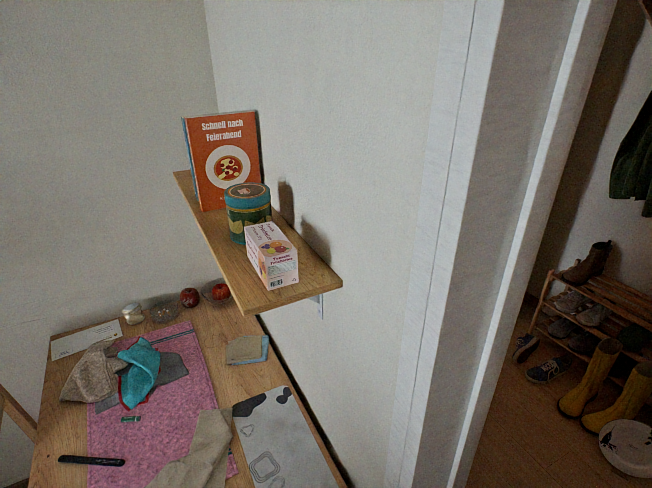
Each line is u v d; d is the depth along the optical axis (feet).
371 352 2.344
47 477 3.236
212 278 5.423
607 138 6.911
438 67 1.291
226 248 2.804
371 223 1.997
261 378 4.120
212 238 2.932
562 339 8.081
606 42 6.595
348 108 1.941
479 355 1.865
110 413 3.741
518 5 1.064
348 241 2.279
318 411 3.649
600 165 7.114
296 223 3.006
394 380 2.165
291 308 3.668
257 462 3.334
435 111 1.349
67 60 3.665
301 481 3.197
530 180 1.428
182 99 4.258
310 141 2.432
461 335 1.703
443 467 2.271
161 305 5.176
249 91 3.296
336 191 2.269
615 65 6.554
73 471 3.278
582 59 1.221
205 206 3.319
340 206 2.267
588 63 1.243
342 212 2.262
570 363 7.184
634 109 6.455
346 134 2.017
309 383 3.704
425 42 1.379
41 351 4.763
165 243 4.886
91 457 3.351
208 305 5.175
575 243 7.866
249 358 4.316
